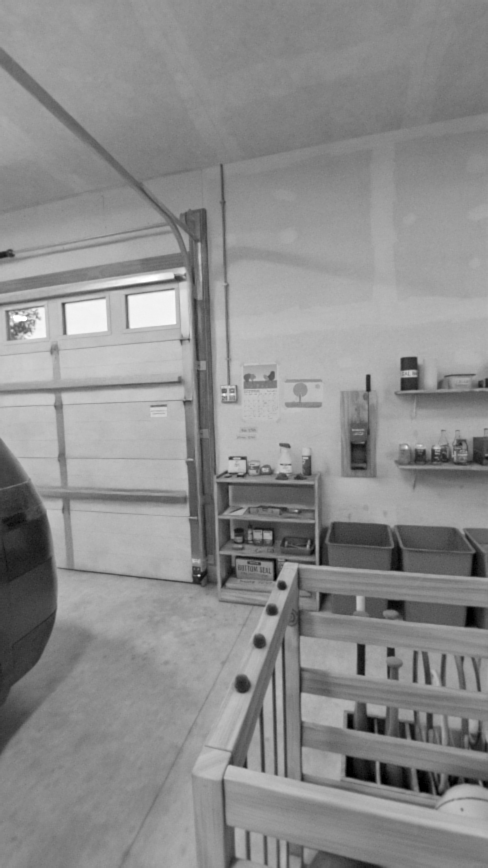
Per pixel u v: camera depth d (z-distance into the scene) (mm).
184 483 2966
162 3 1601
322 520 2791
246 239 2765
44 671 2040
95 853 1172
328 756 1496
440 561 2141
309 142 2547
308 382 2733
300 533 2843
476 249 2379
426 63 1938
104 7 1605
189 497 2964
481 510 2500
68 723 1690
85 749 1555
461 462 2315
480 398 2446
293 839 403
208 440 2937
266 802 408
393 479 2633
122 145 2513
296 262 2684
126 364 3014
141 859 1154
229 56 1876
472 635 872
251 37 1776
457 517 2543
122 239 3030
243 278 2795
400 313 2531
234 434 2916
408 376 2412
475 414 2462
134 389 3015
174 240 2913
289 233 2680
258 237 2740
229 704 526
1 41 1733
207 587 2963
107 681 1957
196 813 429
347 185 2550
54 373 3205
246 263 2780
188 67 1932
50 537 1792
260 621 729
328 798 392
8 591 1527
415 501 2607
